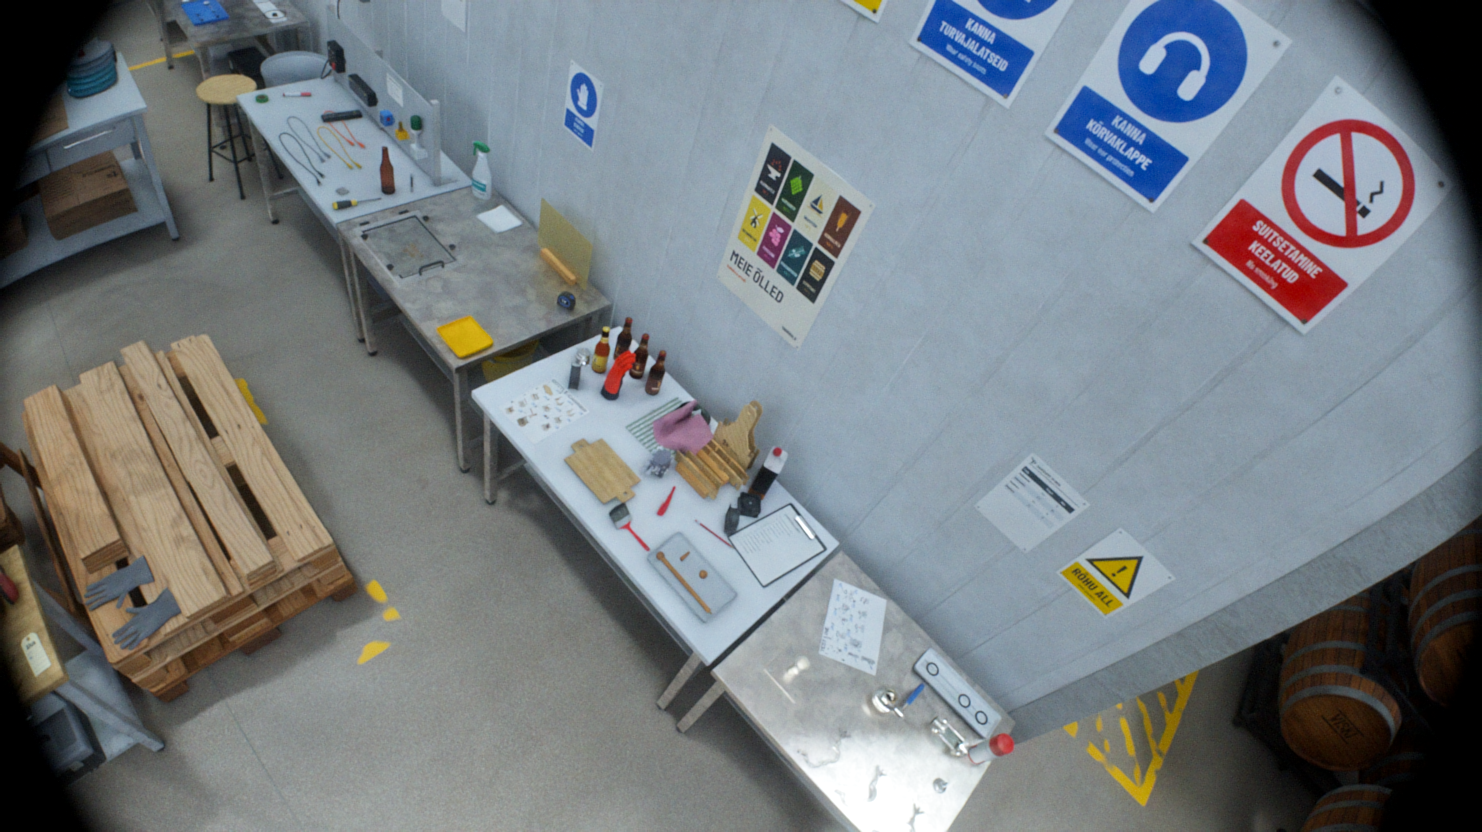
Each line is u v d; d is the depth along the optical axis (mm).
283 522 2225
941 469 2075
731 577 2256
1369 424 1219
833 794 1937
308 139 2945
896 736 2104
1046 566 1964
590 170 2589
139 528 2063
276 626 2396
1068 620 1994
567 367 2599
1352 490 1293
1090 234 1465
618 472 2352
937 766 2079
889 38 1565
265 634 2309
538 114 2652
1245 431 1411
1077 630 1987
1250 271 1265
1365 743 2840
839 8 1612
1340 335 1196
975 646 2332
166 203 3144
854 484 2376
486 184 2962
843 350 2133
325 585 2428
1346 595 1379
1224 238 1273
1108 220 1423
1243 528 1503
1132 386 1553
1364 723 2814
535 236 2975
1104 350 1563
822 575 2390
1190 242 1326
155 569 2007
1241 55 1103
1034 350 1689
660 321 2725
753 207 2108
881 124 1690
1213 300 1344
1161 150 1281
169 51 4101
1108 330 1535
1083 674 2044
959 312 1787
